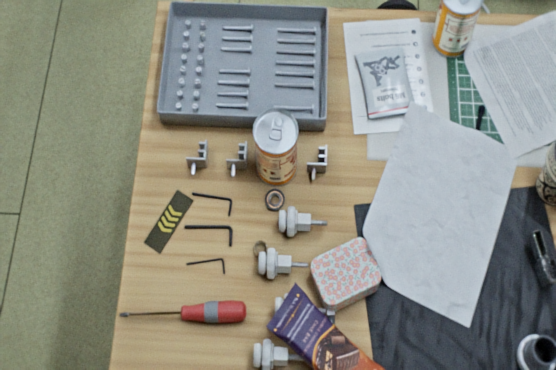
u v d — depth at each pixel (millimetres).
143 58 2118
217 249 1100
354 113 1189
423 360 1031
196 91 1192
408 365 1029
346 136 1174
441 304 1062
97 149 2002
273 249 1062
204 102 1198
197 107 1180
